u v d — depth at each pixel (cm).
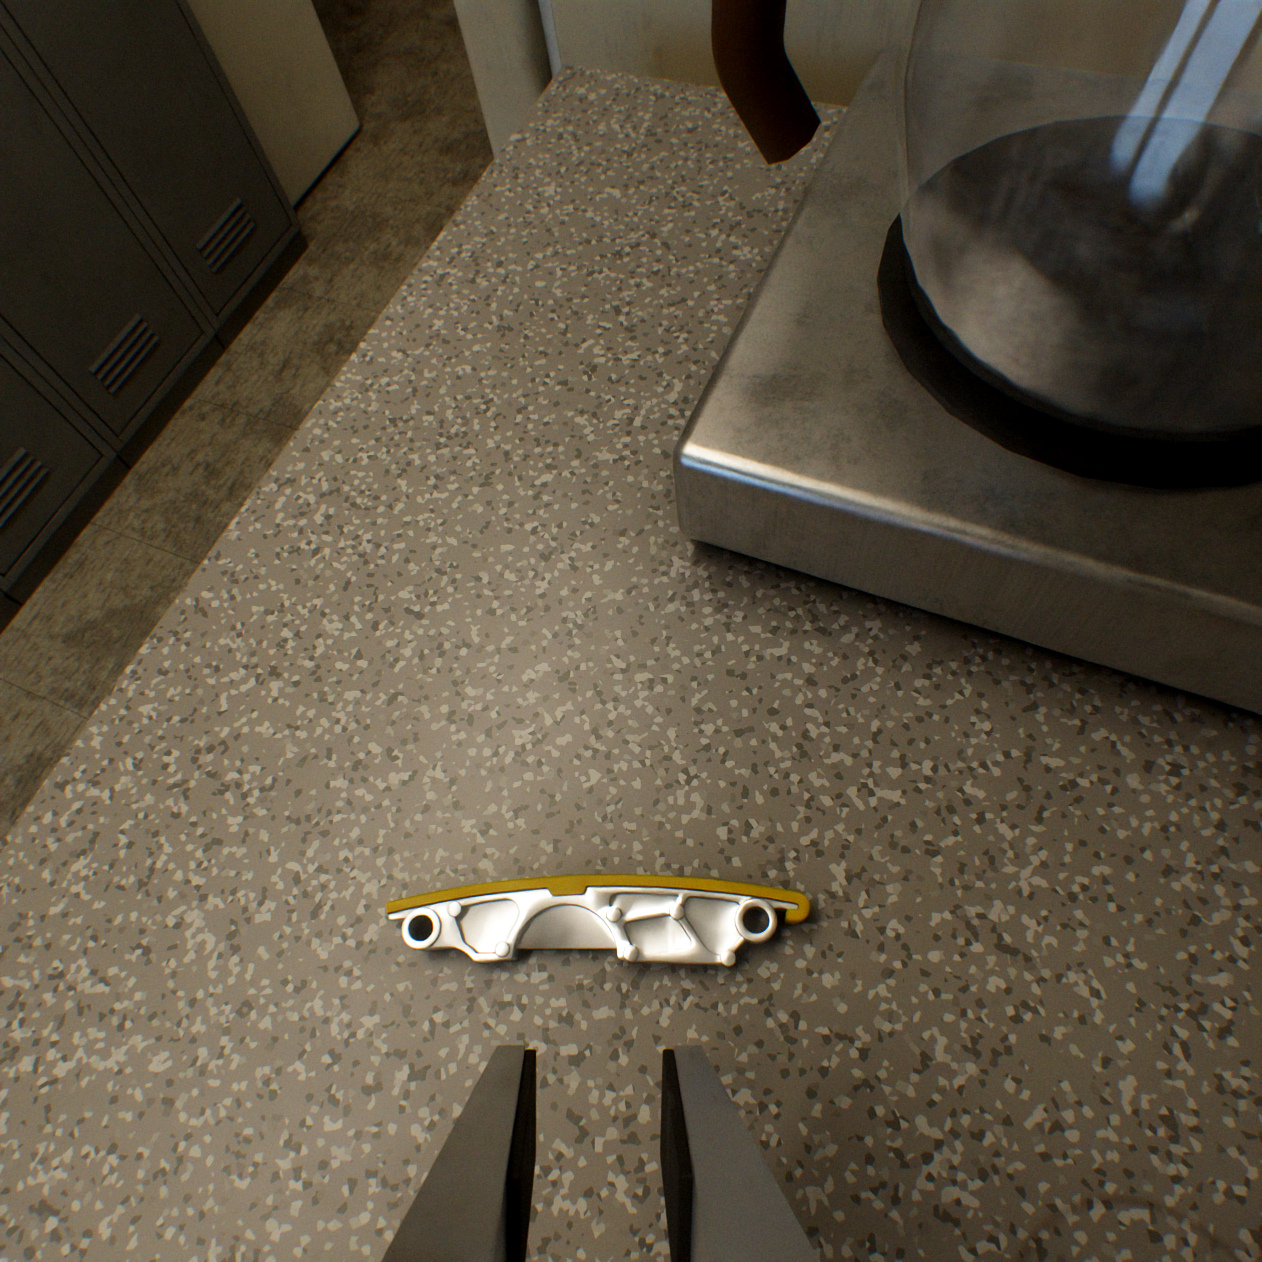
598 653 27.1
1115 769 23.7
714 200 35.5
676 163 36.8
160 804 26.6
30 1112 23.1
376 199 182.1
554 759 25.7
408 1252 10.6
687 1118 13.4
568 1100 21.7
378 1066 22.6
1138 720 24.2
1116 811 23.2
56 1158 22.5
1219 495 21.4
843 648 26.2
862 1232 19.8
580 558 28.7
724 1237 11.0
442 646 27.8
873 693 25.5
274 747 26.9
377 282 170.7
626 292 33.8
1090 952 21.8
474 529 29.7
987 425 22.7
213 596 29.7
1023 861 22.9
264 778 26.5
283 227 168.8
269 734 27.2
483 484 30.5
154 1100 22.8
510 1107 13.5
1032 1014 21.4
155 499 152.9
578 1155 21.2
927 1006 21.7
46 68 121.7
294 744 26.9
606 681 26.6
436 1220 11.2
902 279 25.1
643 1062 21.9
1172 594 20.5
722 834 24.2
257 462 153.8
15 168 122.1
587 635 27.4
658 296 33.5
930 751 24.5
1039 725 24.5
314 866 25.1
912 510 22.3
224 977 24.0
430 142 188.5
